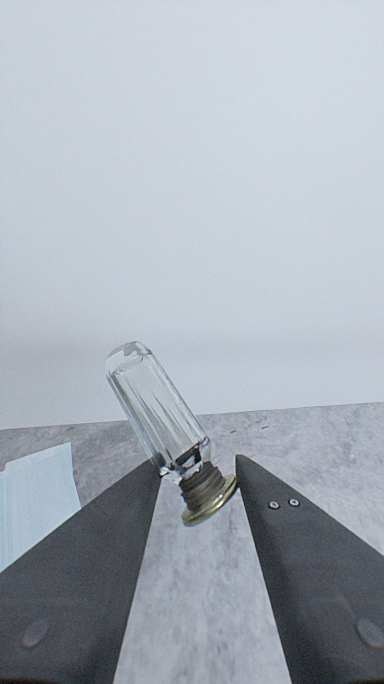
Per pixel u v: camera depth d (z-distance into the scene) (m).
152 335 0.398
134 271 0.341
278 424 0.500
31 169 0.270
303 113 0.273
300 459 0.436
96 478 0.395
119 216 0.303
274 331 0.424
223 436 0.471
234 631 0.265
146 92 0.249
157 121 0.262
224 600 0.284
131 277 0.345
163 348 0.414
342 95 0.270
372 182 0.319
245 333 0.419
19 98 0.241
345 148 0.296
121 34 0.228
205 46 0.238
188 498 0.115
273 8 0.231
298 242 0.348
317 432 0.487
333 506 0.373
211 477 0.117
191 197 0.302
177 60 0.240
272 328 0.420
